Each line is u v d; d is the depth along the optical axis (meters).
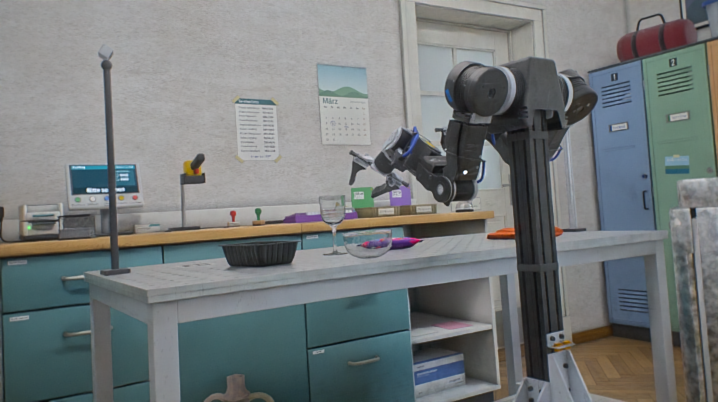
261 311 2.233
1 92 2.419
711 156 3.556
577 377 1.309
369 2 3.371
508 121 1.312
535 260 1.320
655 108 3.837
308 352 2.319
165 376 1.123
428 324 2.930
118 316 1.980
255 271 1.331
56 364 1.879
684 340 2.002
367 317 2.466
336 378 2.373
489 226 4.002
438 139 3.851
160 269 1.593
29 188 2.445
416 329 2.813
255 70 2.985
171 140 2.748
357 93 3.281
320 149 3.141
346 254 1.687
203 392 2.105
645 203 3.909
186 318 1.150
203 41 2.860
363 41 3.331
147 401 2.008
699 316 1.990
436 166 1.368
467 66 1.262
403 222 2.571
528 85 1.297
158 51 2.749
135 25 2.706
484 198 3.991
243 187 2.907
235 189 2.885
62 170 2.511
